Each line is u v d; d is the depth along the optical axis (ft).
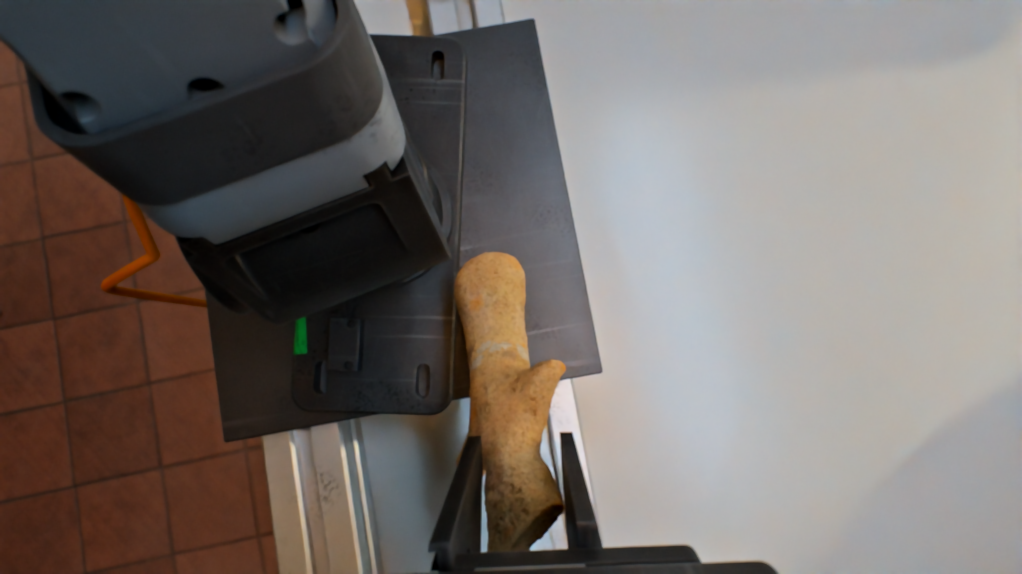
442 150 0.971
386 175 0.467
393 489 1.096
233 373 0.965
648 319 1.130
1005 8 1.197
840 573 1.085
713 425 1.111
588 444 1.106
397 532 1.088
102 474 3.816
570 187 1.155
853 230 1.150
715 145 1.165
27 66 0.348
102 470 3.818
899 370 1.123
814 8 1.195
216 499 3.802
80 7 0.305
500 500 0.615
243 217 0.444
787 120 1.171
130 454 3.830
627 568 0.372
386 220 0.534
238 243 0.472
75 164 4.017
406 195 0.496
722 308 1.133
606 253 1.142
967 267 1.143
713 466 1.103
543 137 1.008
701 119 1.170
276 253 0.525
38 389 3.869
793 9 1.194
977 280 1.141
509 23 1.028
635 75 1.179
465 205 0.995
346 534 0.960
